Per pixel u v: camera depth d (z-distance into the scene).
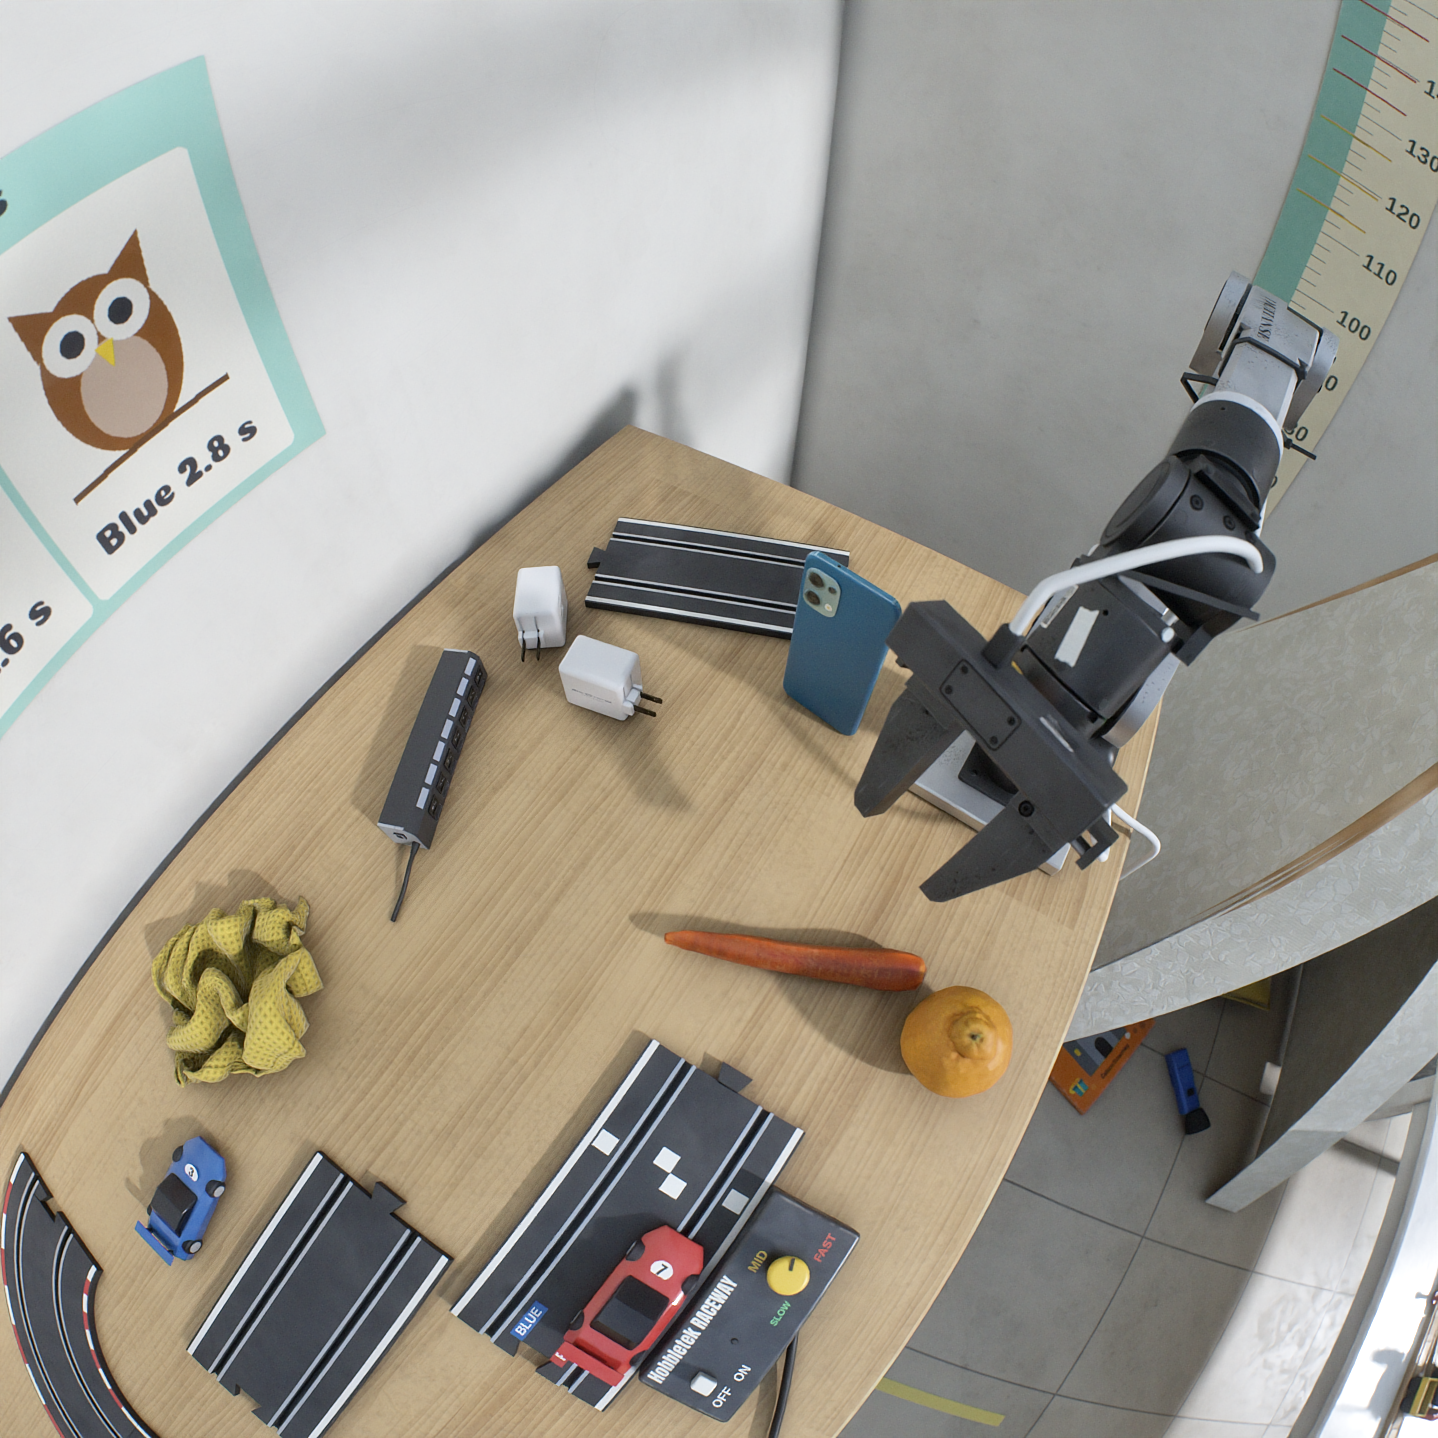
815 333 1.108
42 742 0.325
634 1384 0.273
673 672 0.559
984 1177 0.346
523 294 0.540
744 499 0.680
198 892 0.436
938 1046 0.345
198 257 0.284
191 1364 0.225
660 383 0.807
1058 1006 0.408
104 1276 0.246
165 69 0.183
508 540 0.645
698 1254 0.312
